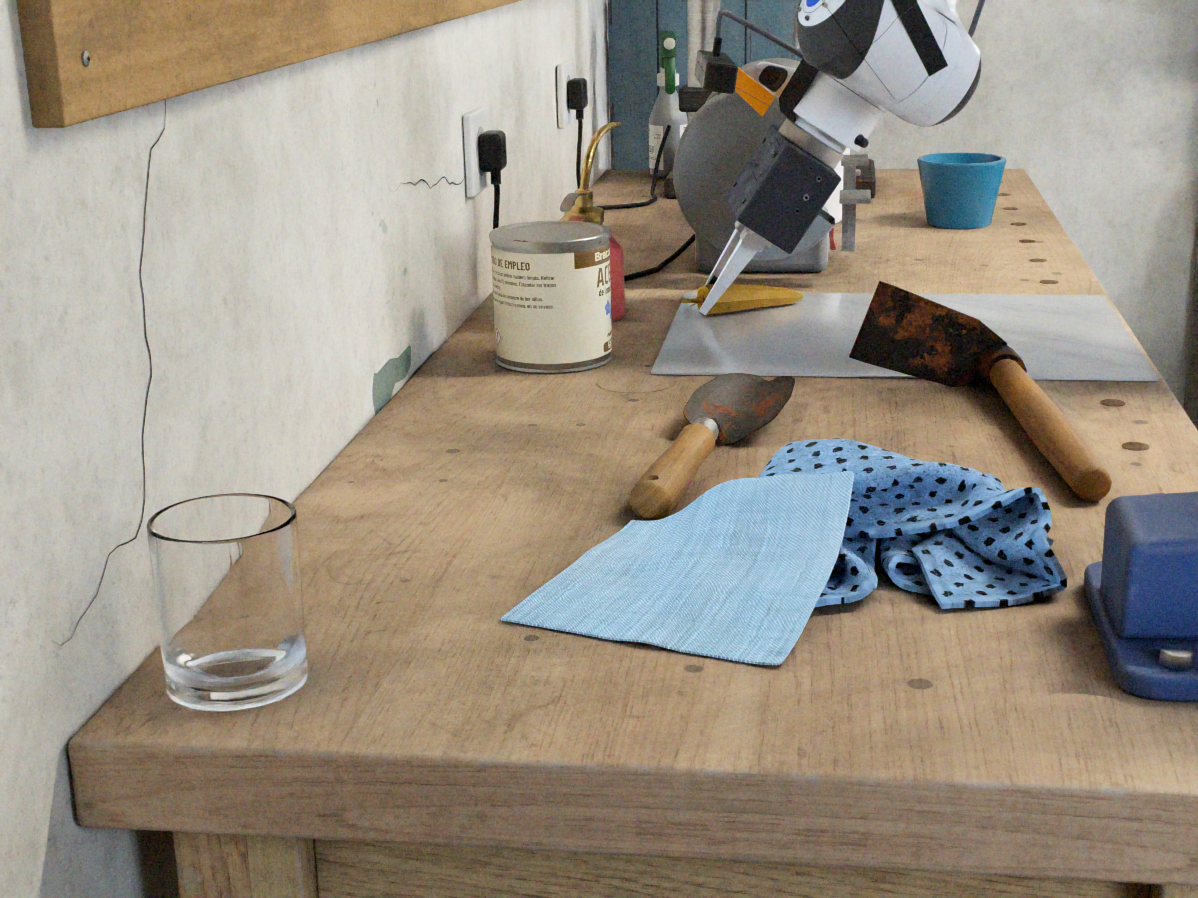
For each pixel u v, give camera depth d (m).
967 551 1.047
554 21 2.263
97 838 0.908
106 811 0.870
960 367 1.452
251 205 1.122
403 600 1.029
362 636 0.978
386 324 1.462
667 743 0.844
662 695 0.896
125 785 0.864
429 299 1.612
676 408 1.414
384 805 0.847
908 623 0.979
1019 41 3.409
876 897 0.890
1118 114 3.425
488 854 0.914
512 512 1.176
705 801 0.821
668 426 1.365
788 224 1.627
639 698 0.893
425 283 1.595
